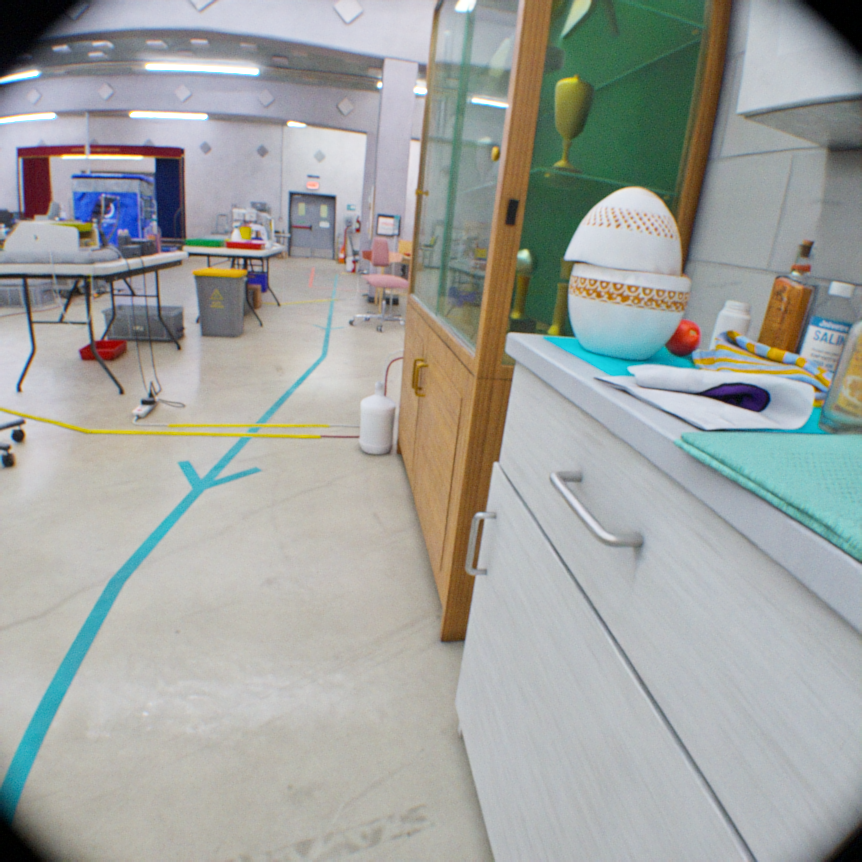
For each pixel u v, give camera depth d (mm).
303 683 1135
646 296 559
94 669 1075
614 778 428
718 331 720
